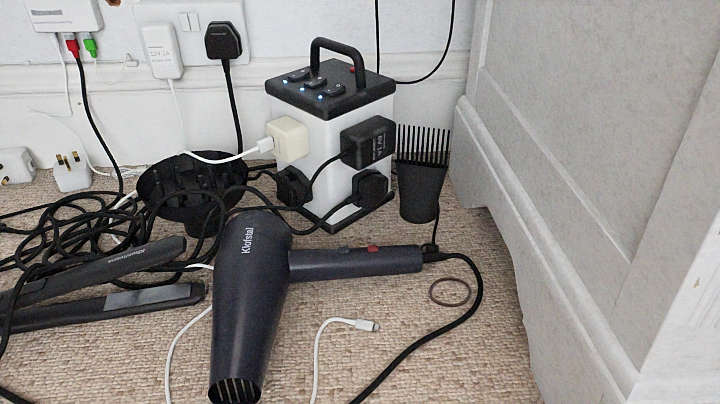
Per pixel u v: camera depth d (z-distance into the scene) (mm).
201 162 711
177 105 746
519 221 508
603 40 377
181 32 700
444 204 734
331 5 729
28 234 681
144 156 823
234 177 692
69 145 802
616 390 350
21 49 733
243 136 816
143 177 655
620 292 357
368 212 710
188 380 495
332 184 636
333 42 622
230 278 502
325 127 590
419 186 675
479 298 571
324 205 662
